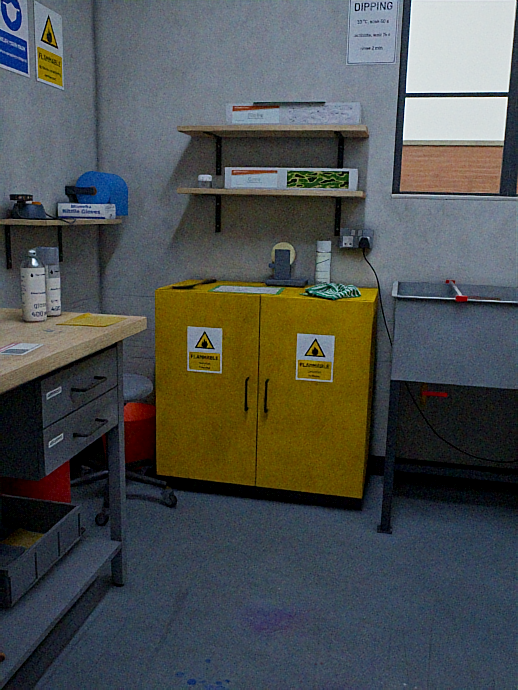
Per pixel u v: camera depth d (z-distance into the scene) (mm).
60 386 1609
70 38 2737
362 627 1919
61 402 1619
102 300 3188
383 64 2699
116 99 2979
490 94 2716
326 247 2801
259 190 2675
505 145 2738
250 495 2786
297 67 2777
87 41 2882
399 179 2859
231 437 2683
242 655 1784
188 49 2864
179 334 2646
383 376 2953
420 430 2963
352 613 1985
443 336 2311
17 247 2466
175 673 1707
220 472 2725
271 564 2253
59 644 1807
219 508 2668
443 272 2807
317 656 1787
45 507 2058
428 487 2925
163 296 2630
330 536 2459
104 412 1867
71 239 2867
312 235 2901
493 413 2876
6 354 1420
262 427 2644
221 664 1746
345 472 2603
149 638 1845
